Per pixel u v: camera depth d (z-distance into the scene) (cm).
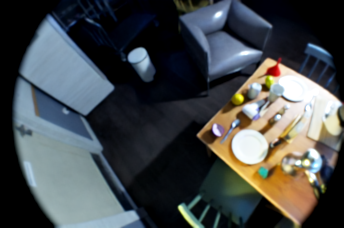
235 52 143.5
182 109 183.8
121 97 216.0
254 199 90.1
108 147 184.3
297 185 65.0
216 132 81.7
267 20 220.8
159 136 175.0
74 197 94.9
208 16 149.1
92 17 352.4
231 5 146.4
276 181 68.5
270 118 82.8
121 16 335.7
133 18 257.9
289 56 181.9
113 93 223.6
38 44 119.5
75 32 368.2
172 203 140.5
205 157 152.8
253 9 240.6
